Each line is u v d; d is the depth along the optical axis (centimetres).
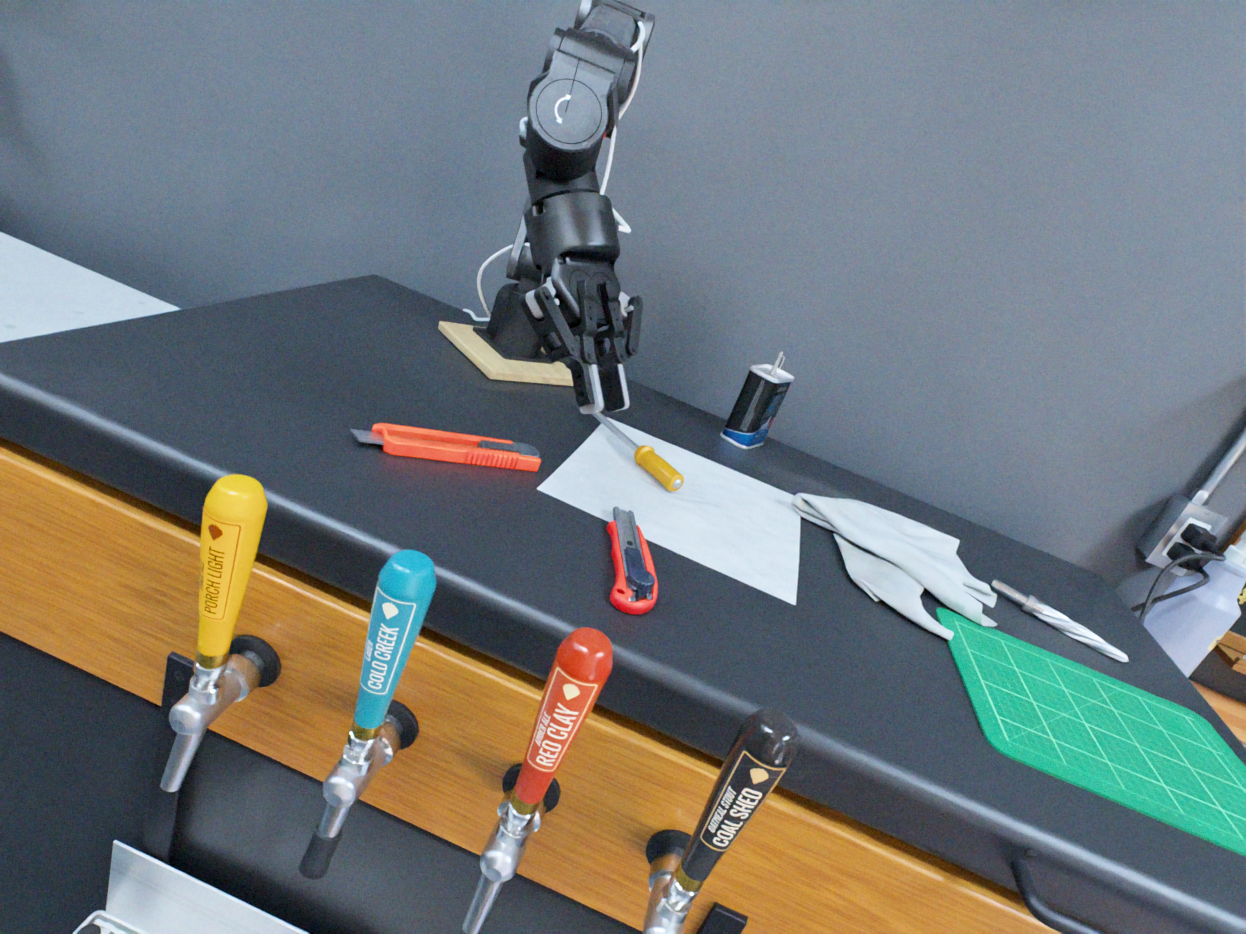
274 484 57.0
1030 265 106.7
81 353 64.3
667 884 52.7
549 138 53.6
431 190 121.1
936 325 112.0
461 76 114.2
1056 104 99.6
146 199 132.4
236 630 60.2
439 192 121.0
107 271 139.0
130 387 62.1
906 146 104.9
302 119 121.6
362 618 57.2
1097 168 101.1
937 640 72.3
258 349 77.4
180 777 55.1
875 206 108.3
